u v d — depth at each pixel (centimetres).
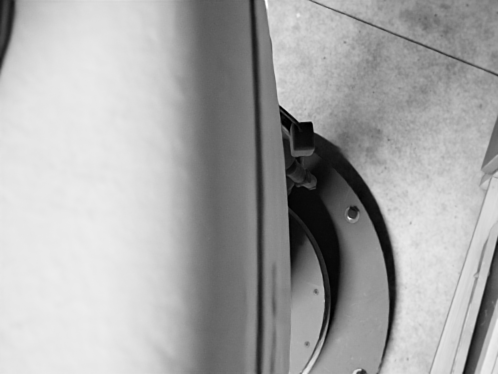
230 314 11.0
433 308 139.9
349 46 147.0
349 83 146.1
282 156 30.8
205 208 10.6
